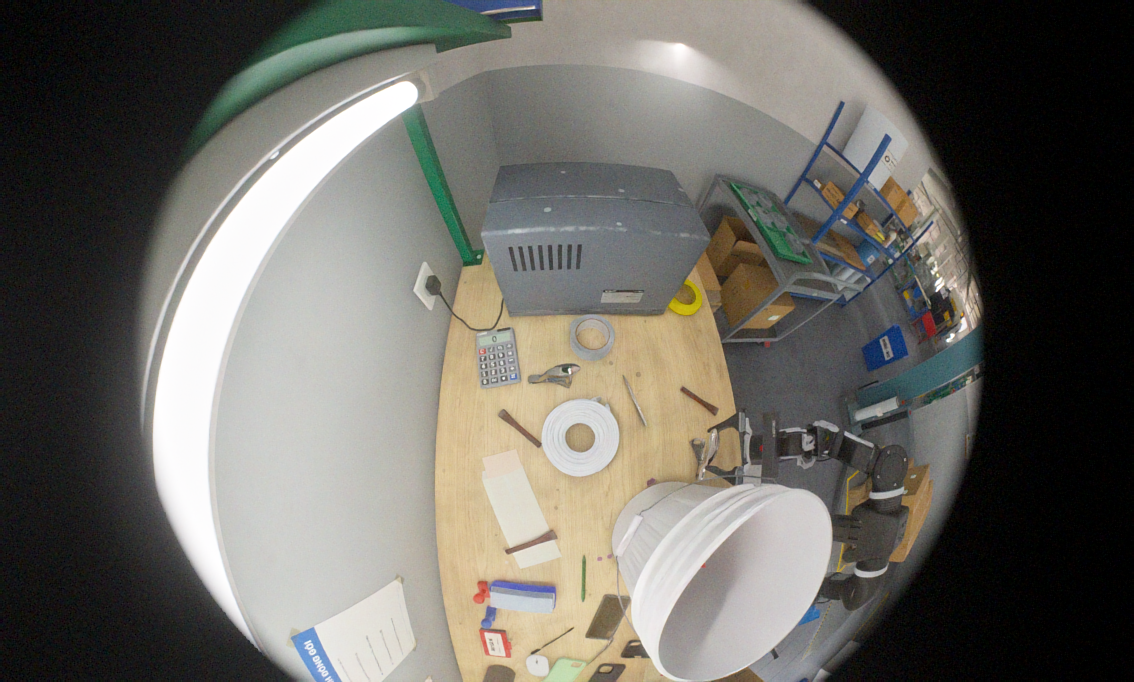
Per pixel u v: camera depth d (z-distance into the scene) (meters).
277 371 0.161
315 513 0.169
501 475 0.509
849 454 0.261
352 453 0.276
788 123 0.631
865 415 0.974
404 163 0.376
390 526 0.316
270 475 0.121
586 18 0.406
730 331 1.243
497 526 0.461
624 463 0.518
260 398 0.132
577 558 0.429
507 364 0.599
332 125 0.057
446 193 0.509
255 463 0.105
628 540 0.327
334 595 0.124
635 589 0.208
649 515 0.347
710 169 1.139
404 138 0.347
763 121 0.704
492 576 0.406
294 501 0.143
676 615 0.241
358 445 0.294
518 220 0.394
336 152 0.067
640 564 0.253
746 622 0.146
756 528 0.293
